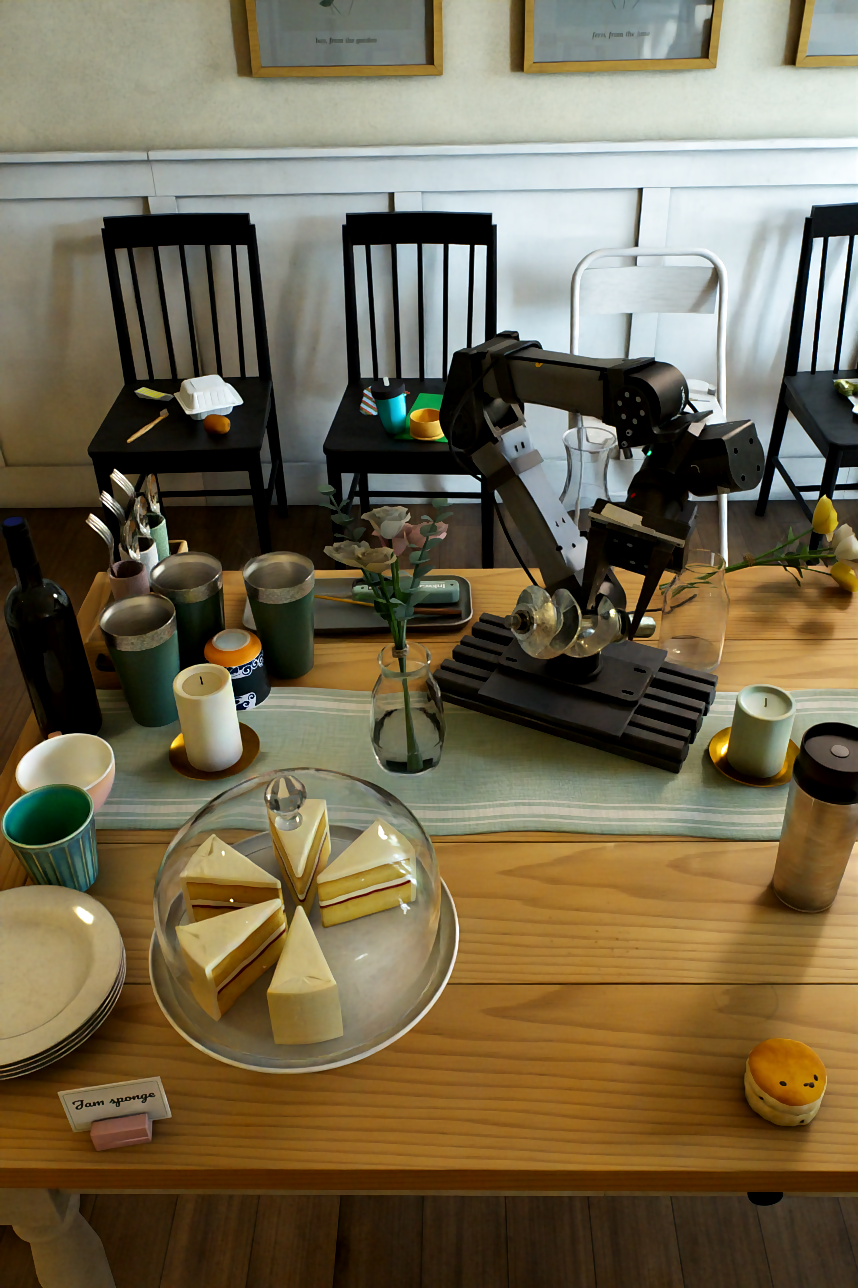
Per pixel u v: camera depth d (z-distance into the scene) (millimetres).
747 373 3131
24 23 2638
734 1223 1643
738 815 1273
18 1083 1022
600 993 1087
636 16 2600
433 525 1195
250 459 2738
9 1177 967
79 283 3006
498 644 1478
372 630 1567
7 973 1086
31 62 2688
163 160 2803
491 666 1454
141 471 2761
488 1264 1604
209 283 2915
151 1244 1636
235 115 2752
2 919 1131
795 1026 1053
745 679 1474
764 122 2743
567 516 1325
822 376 2973
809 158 2777
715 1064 1023
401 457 2687
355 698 1457
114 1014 1079
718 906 1170
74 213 2896
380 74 2669
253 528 3289
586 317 3041
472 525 3276
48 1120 992
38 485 3367
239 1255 1621
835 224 2800
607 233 2906
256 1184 968
